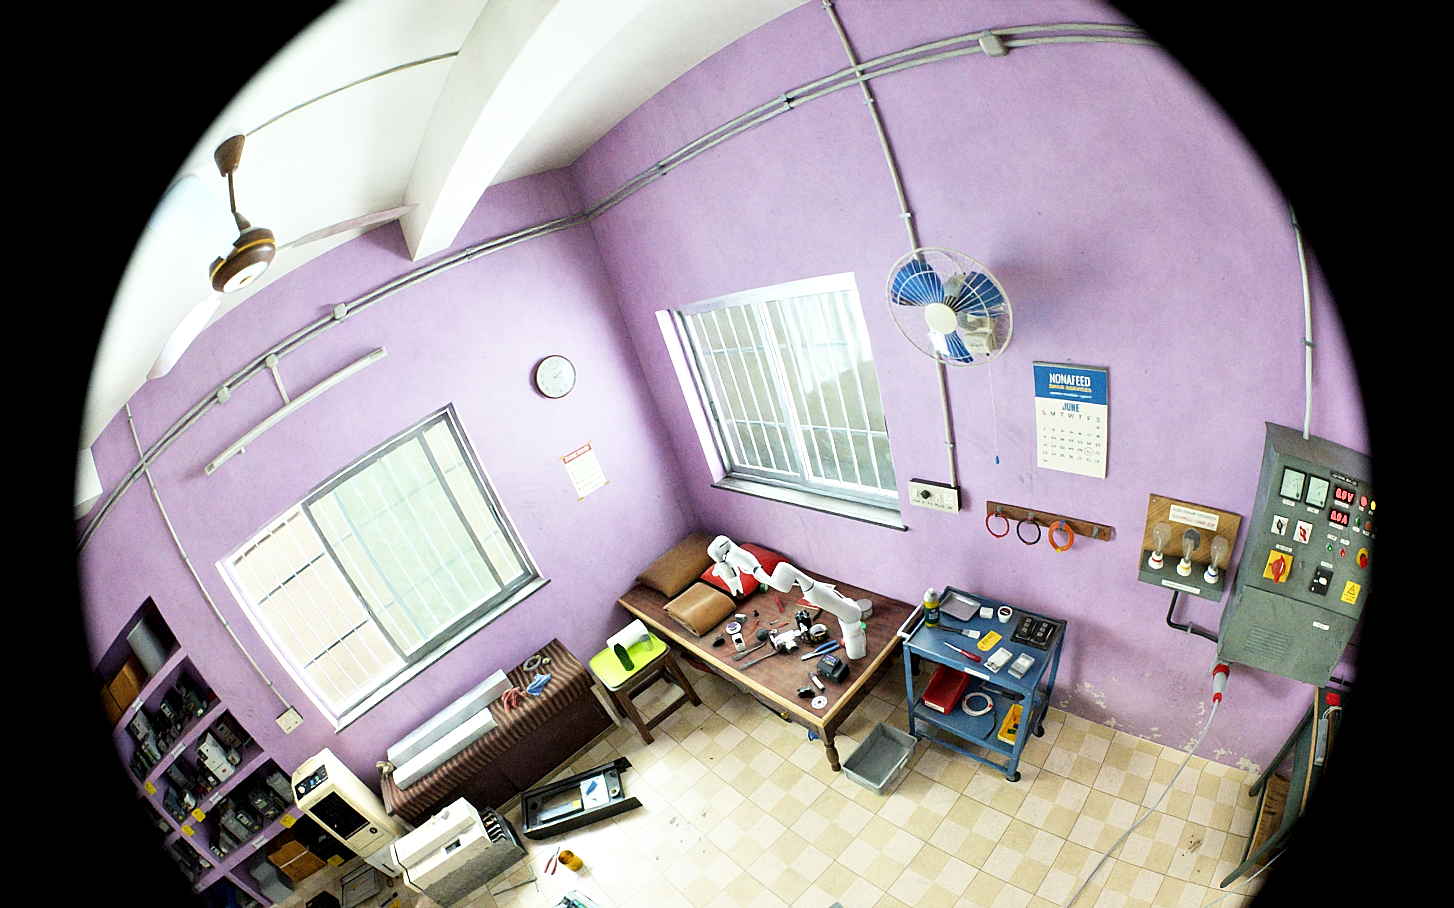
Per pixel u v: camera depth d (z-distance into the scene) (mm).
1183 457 1115
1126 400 1206
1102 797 1612
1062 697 1997
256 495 1794
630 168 2202
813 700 2201
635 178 2190
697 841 2214
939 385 1735
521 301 2592
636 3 615
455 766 2335
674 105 1754
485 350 2529
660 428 3408
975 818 1849
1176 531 1220
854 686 2197
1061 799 1720
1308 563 668
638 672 2723
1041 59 724
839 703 2141
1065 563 1693
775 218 1833
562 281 2721
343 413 2070
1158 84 488
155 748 1232
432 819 2167
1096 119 748
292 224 1211
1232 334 788
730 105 1585
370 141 1034
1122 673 1655
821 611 2706
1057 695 2019
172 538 1415
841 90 1257
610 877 2111
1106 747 1815
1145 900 1051
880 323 1794
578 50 767
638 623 2930
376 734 2417
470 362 2489
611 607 3430
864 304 1795
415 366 2286
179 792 1356
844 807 2161
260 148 592
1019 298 1324
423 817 2251
